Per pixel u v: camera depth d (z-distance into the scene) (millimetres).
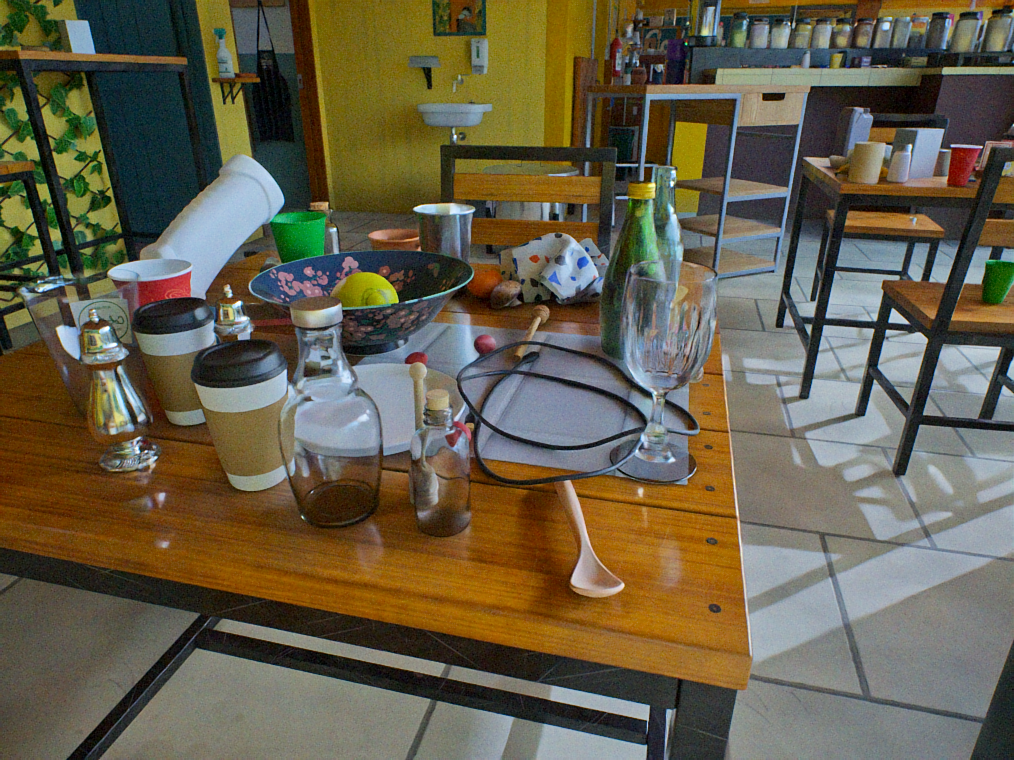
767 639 1333
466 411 638
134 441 540
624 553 448
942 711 1181
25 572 509
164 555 454
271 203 930
